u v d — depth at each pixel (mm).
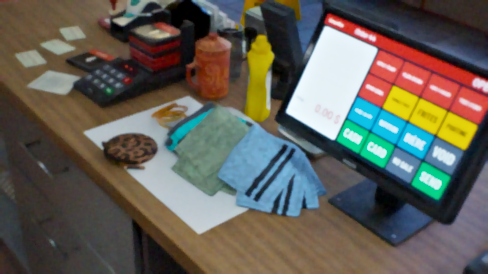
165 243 1089
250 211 1142
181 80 1556
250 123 1323
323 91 1059
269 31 1449
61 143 1331
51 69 1584
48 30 1791
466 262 1055
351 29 1037
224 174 1168
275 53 1493
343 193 1189
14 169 1725
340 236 1096
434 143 918
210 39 1438
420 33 4294
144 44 1492
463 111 895
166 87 1532
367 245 1079
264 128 1391
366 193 1192
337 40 1053
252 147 1189
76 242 1511
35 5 1949
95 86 1473
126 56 1670
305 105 1080
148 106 1449
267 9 1396
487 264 856
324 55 1067
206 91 1480
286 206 1143
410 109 949
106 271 1412
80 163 1282
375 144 981
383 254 1062
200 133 1237
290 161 1215
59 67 1596
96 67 1574
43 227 1690
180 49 1523
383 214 1141
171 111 1421
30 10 1912
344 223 1126
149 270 1269
